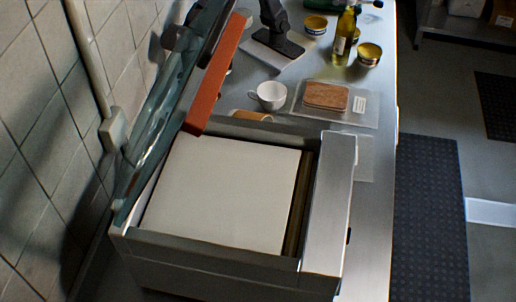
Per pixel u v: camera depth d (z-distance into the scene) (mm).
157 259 880
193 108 619
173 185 957
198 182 961
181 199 934
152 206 924
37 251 815
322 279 791
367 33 1664
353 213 1174
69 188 908
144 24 1144
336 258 802
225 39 719
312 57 1575
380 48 1536
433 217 2137
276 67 1526
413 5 3286
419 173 2307
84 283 978
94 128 978
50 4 739
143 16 1129
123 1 1007
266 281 847
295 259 803
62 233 901
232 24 745
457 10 2851
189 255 830
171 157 1005
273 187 950
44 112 782
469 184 2260
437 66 2855
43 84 764
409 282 1929
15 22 657
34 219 795
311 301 879
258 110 1415
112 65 1013
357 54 1545
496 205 2170
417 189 2244
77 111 896
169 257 858
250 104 1432
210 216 908
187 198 935
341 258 802
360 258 1092
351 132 1352
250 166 986
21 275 770
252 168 982
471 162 2351
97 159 1014
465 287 1899
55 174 848
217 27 594
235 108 1422
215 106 1429
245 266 814
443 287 1905
